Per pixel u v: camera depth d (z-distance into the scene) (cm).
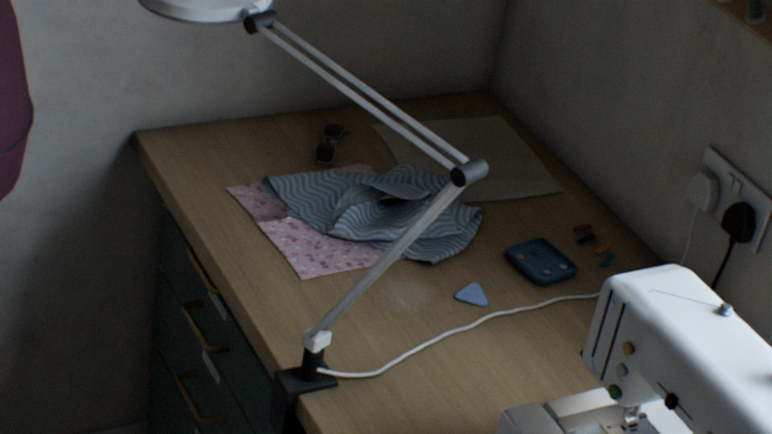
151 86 212.7
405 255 197.9
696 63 195.2
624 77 210.2
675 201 203.7
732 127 190.5
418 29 230.6
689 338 143.0
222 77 217.9
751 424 134.1
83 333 233.8
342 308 165.0
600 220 214.3
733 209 188.1
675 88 200.0
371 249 198.4
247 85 220.9
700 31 193.5
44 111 206.5
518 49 235.0
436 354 181.0
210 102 219.5
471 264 199.2
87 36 202.8
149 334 240.8
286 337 179.2
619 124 213.0
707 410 138.8
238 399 204.5
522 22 232.7
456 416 171.6
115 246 226.7
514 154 226.9
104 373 241.0
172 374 231.8
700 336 143.5
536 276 196.6
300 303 185.6
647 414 163.7
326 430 165.9
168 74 212.9
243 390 202.1
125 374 243.4
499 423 161.3
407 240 153.3
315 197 206.3
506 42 238.0
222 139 217.1
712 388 138.2
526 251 203.1
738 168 190.6
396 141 224.5
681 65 198.1
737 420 135.3
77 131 211.1
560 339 187.8
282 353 176.5
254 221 199.8
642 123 207.9
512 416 159.8
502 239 205.8
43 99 205.3
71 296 228.3
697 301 147.8
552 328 189.5
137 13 204.5
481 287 194.9
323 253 195.8
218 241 194.4
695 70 195.6
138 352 241.9
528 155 227.2
